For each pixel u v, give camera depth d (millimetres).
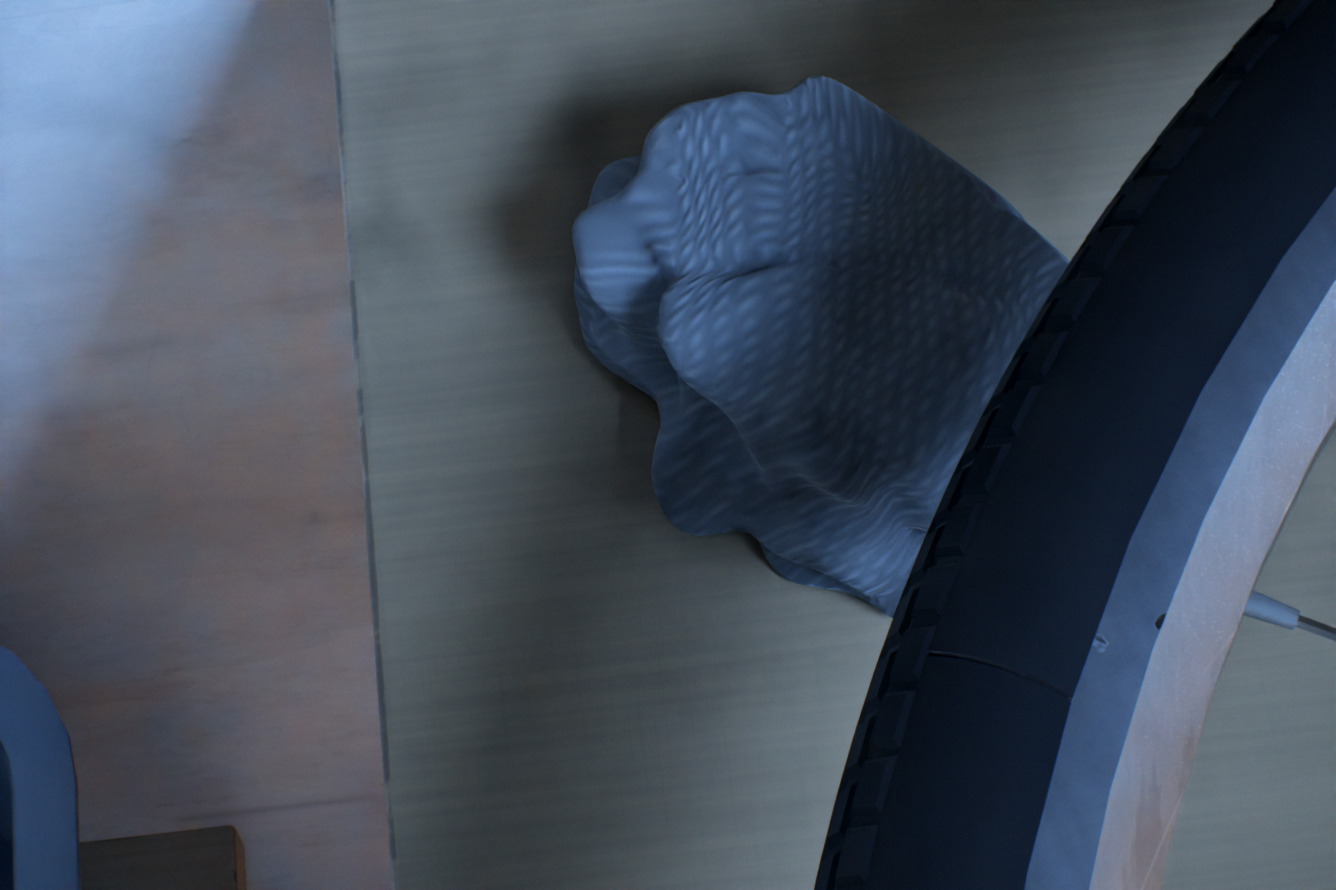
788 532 572
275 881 1239
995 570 476
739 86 642
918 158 594
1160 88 636
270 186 778
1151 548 481
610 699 585
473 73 647
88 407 872
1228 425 490
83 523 937
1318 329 497
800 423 558
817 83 602
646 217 587
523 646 591
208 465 911
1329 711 576
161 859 999
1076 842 462
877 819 464
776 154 590
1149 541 482
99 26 710
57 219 782
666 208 587
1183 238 499
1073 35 642
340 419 893
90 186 770
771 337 567
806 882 568
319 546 967
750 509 575
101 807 1148
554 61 647
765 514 574
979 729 465
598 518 601
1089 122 633
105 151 757
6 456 893
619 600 594
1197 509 484
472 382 616
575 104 642
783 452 561
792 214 581
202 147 759
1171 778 472
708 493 581
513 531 601
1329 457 598
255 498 933
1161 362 491
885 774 466
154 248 799
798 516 569
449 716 585
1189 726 476
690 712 583
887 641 486
